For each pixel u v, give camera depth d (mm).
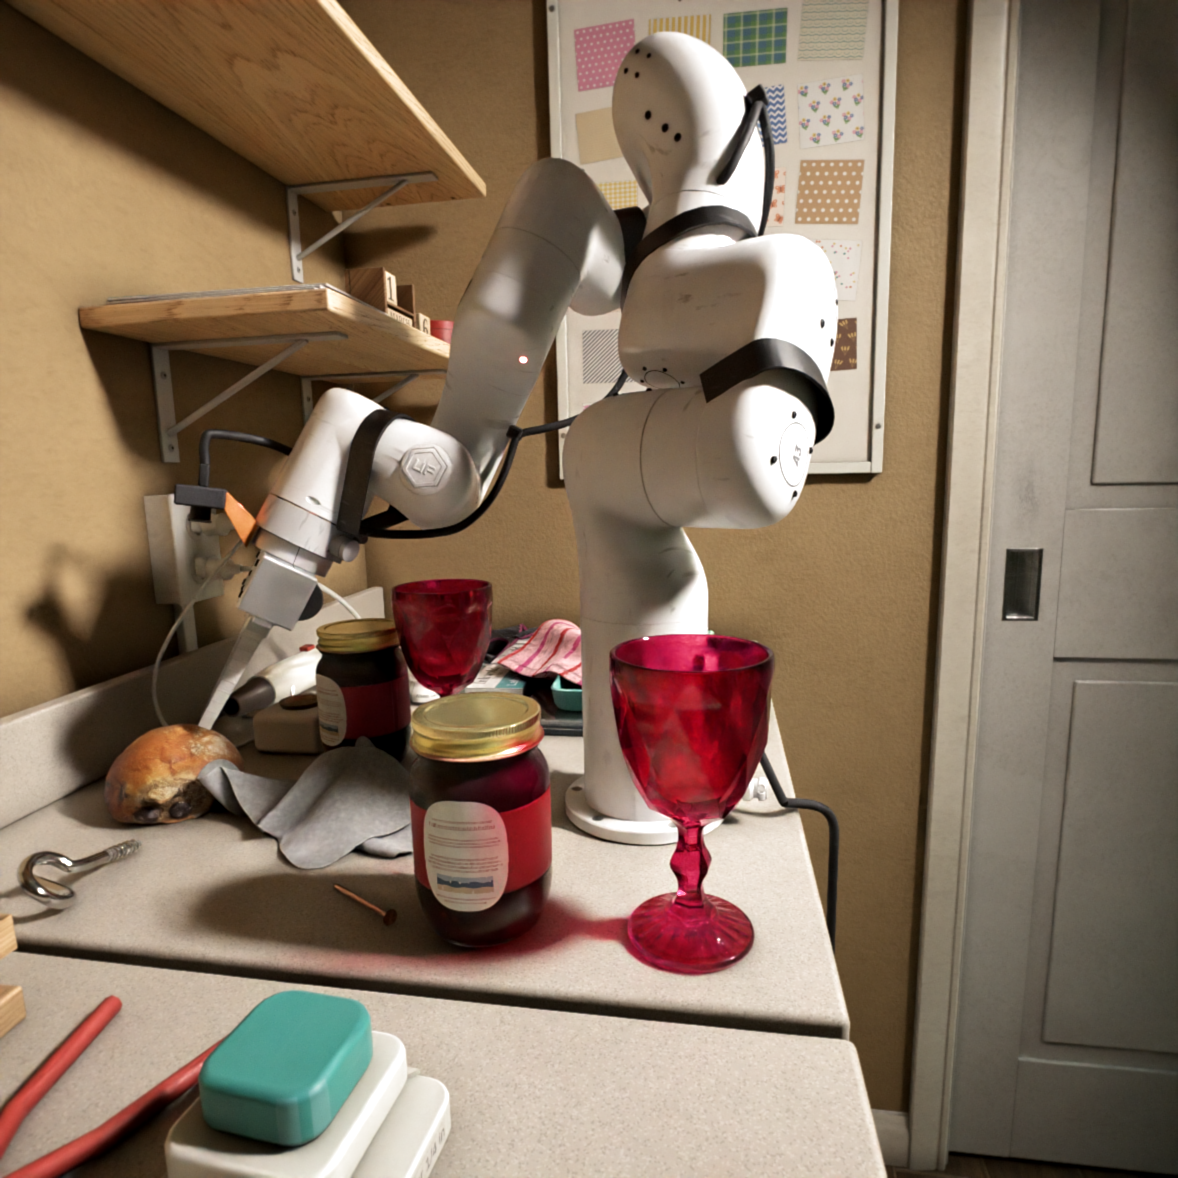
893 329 1056
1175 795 1112
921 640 1119
